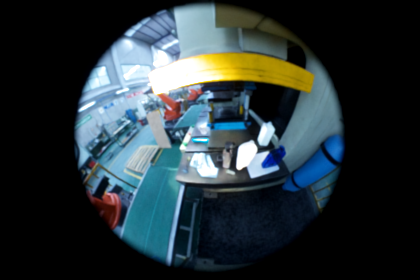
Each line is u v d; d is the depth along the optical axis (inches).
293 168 22.07
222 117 29.14
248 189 41.70
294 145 13.35
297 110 11.45
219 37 7.99
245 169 17.50
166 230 11.75
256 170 16.64
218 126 29.27
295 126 12.81
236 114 28.98
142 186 22.94
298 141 12.03
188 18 4.70
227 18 3.29
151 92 55.38
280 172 14.39
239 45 8.37
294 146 13.34
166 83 8.32
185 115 76.54
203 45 9.34
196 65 6.91
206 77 7.90
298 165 20.47
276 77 6.43
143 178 26.01
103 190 9.44
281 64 5.07
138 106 144.39
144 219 12.95
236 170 17.75
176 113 73.68
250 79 7.45
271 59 5.09
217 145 23.79
